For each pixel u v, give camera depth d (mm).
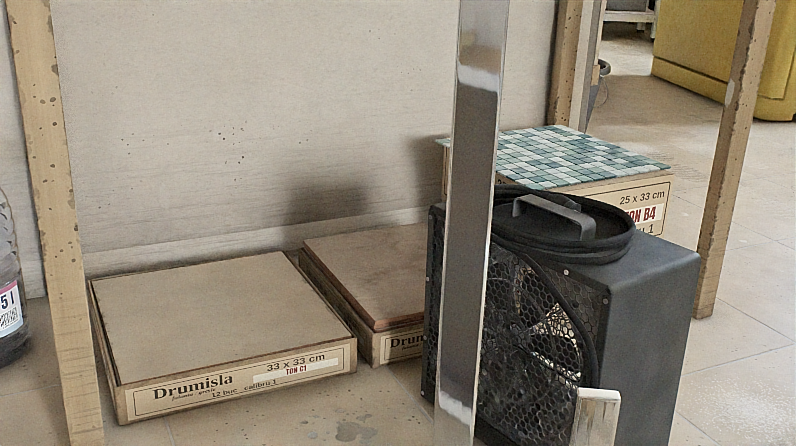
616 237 877
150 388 1064
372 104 1539
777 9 2614
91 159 1350
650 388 929
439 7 1527
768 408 1151
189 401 1097
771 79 2657
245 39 1390
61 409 1096
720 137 1290
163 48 1336
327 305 1279
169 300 1269
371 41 1492
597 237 944
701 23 3034
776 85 2655
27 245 1355
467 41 395
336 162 1550
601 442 472
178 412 1096
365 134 1555
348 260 1392
